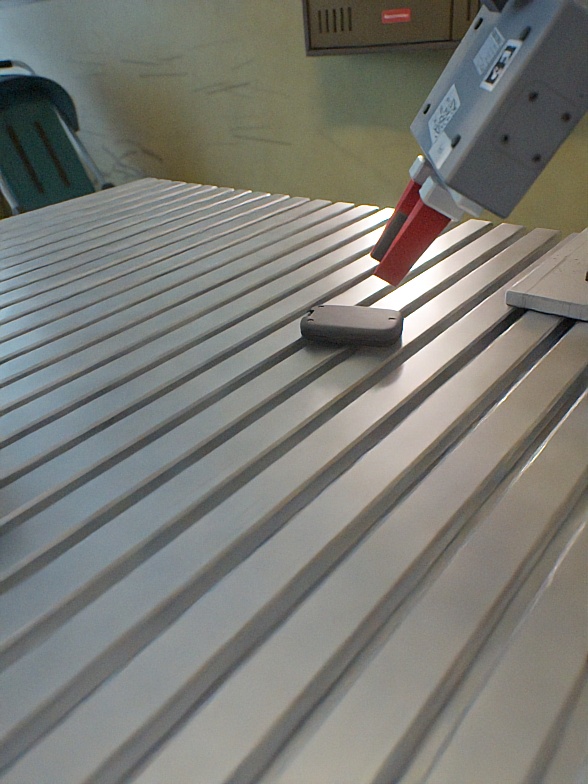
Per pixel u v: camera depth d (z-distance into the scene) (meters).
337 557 0.240
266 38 1.704
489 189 0.270
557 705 0.173
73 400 0.345
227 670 0.205
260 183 1.976
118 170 2.502
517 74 0.245
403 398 0.316
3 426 0.328
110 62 2.223
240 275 0.502
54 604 0.221
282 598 0.217
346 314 0.380
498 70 0.266
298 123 1.761
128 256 0.561
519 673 0.182
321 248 0.531
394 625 0.214
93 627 0.211
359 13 1.323
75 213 0.719
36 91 2.372
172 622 0.224
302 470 0.273
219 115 1.965
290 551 0.232
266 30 1.692
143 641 0.214
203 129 2.045
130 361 0.380
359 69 1.551
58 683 0.193
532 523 0.233
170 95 2.082
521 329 0.369
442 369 0.339
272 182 1.937
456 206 0.308
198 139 2.085
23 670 0.199
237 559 0.243
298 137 1.784
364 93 1.572
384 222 0.585
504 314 0.389
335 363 0.367
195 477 0.276
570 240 0.492
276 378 0.345
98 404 0.339
